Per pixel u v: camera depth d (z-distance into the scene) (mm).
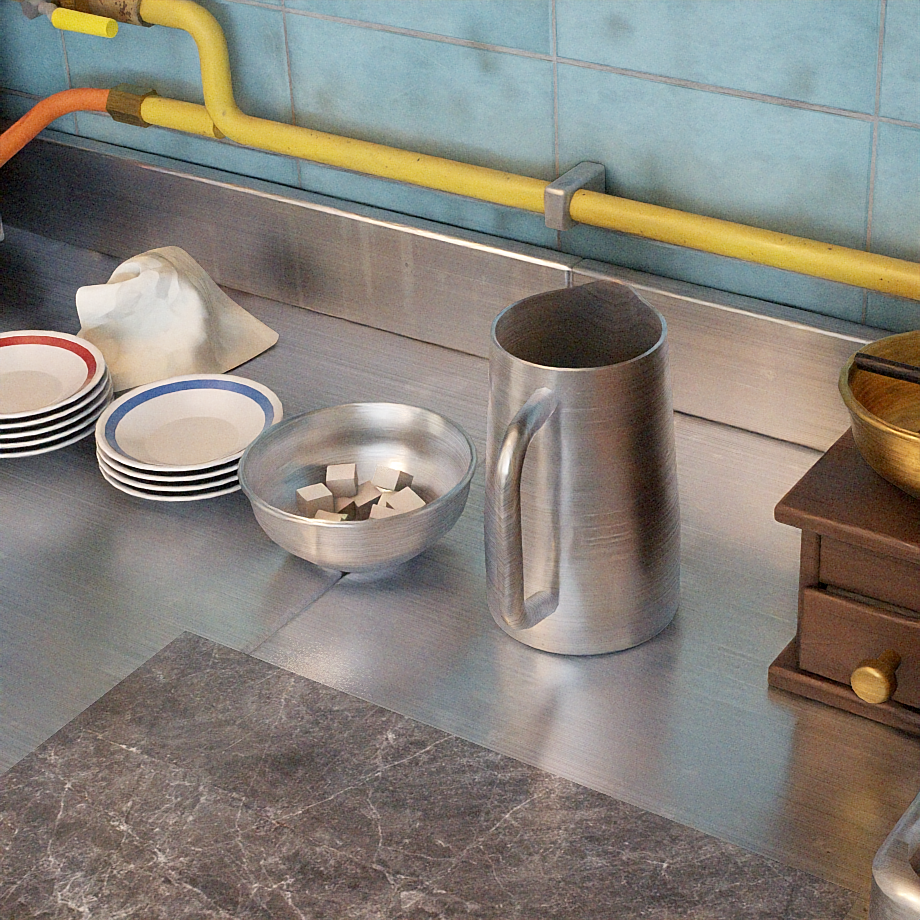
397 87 1245
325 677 1007
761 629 1024
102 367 1205
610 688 989
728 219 1152
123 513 1146
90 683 1012
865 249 1111
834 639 950
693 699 978
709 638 1020
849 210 1105
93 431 1193
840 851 883
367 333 1320
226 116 1280
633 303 1002
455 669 1008
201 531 1127
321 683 1000
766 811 907
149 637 1043
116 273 1269
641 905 858
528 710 977
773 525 1105
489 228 1255
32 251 1454
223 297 1325
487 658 1014
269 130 1265
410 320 1302
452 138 1239
